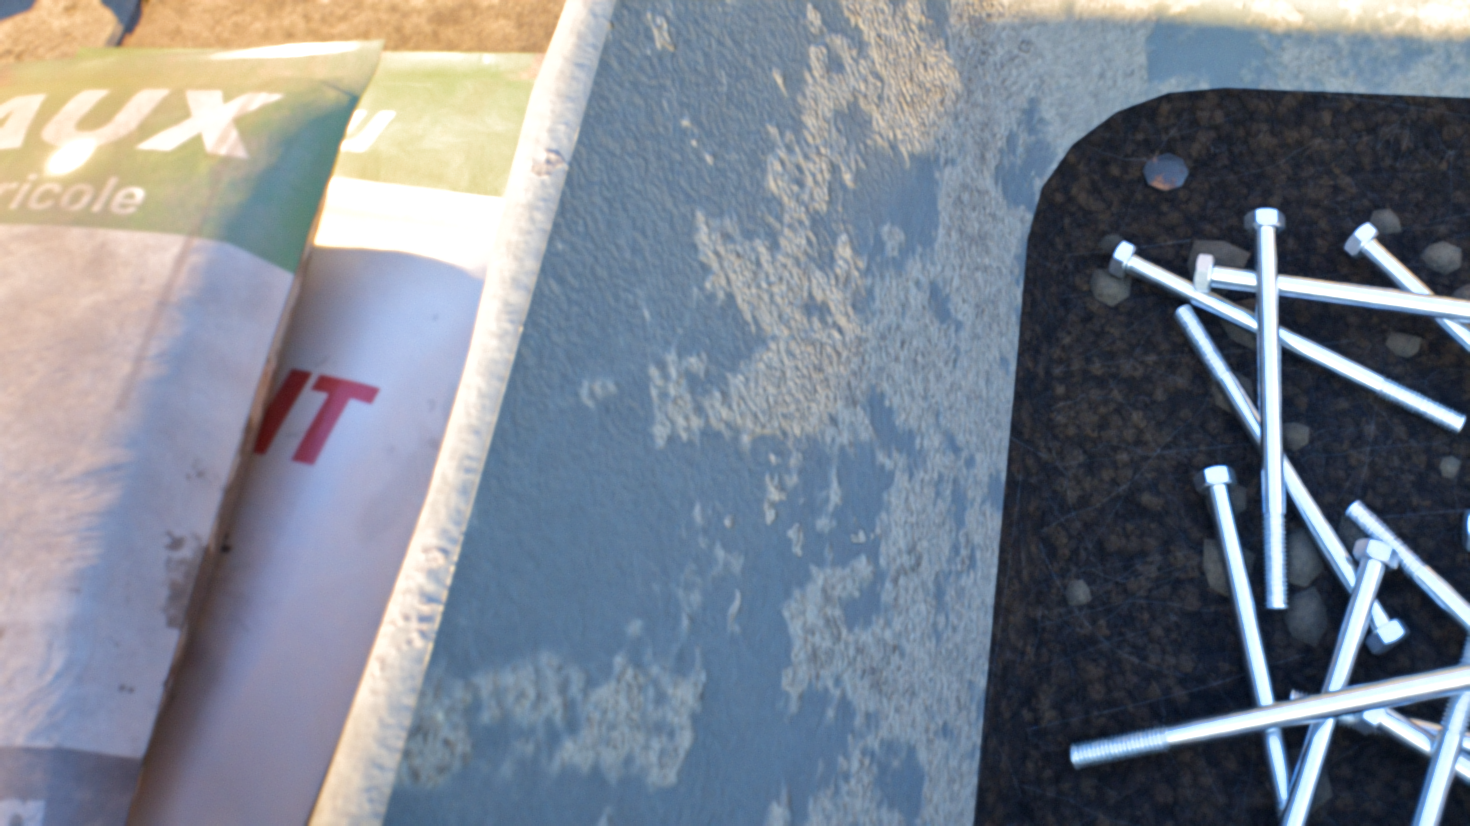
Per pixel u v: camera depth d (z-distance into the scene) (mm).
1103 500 463
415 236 648
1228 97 522
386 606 582
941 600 394
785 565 320
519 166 264
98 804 445
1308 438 474
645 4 294
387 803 211
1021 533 448
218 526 512
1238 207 518
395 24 950
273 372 556
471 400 241
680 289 294
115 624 465
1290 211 517
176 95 576
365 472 578
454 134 787
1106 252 509
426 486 603
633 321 278
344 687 562
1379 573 434
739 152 321
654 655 273
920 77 420
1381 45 509
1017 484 452
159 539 485
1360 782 420
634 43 289
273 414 577
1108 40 501
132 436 489
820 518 337
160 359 505
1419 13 501
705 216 306
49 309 503
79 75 622
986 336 446
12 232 518
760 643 307
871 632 354
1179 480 467
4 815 431
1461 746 401
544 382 252
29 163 540
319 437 576
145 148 551
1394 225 511
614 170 278
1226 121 525
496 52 939
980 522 425
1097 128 513
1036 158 495
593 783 252
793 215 341
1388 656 438
